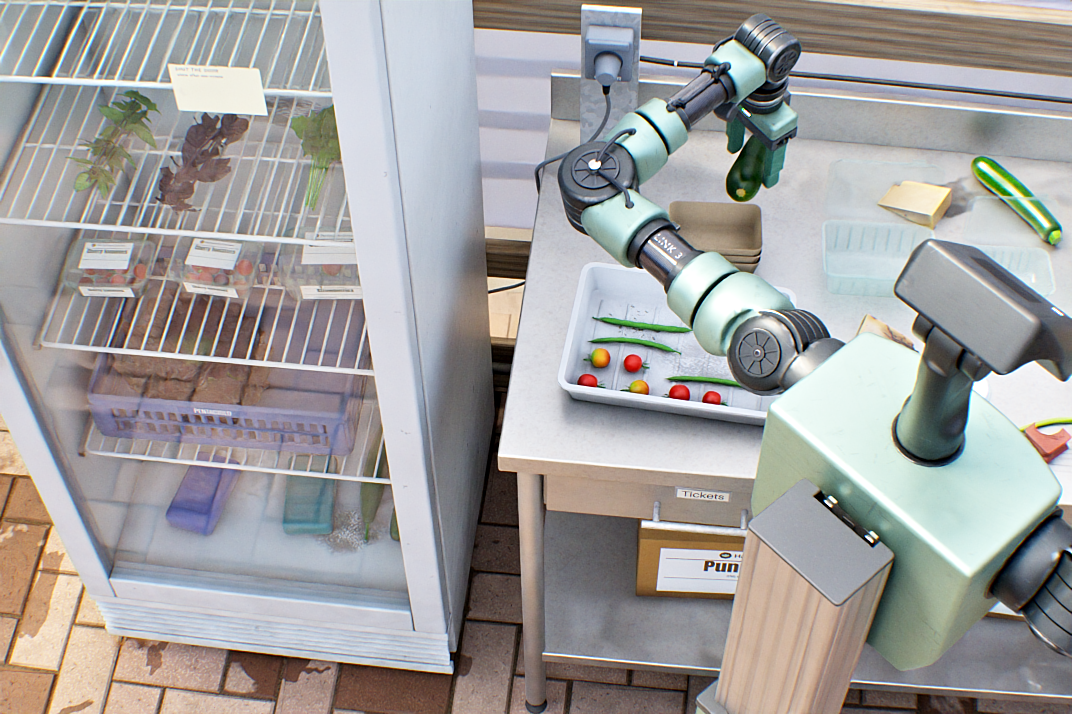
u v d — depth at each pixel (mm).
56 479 2590
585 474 2262
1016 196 2491
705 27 2521
